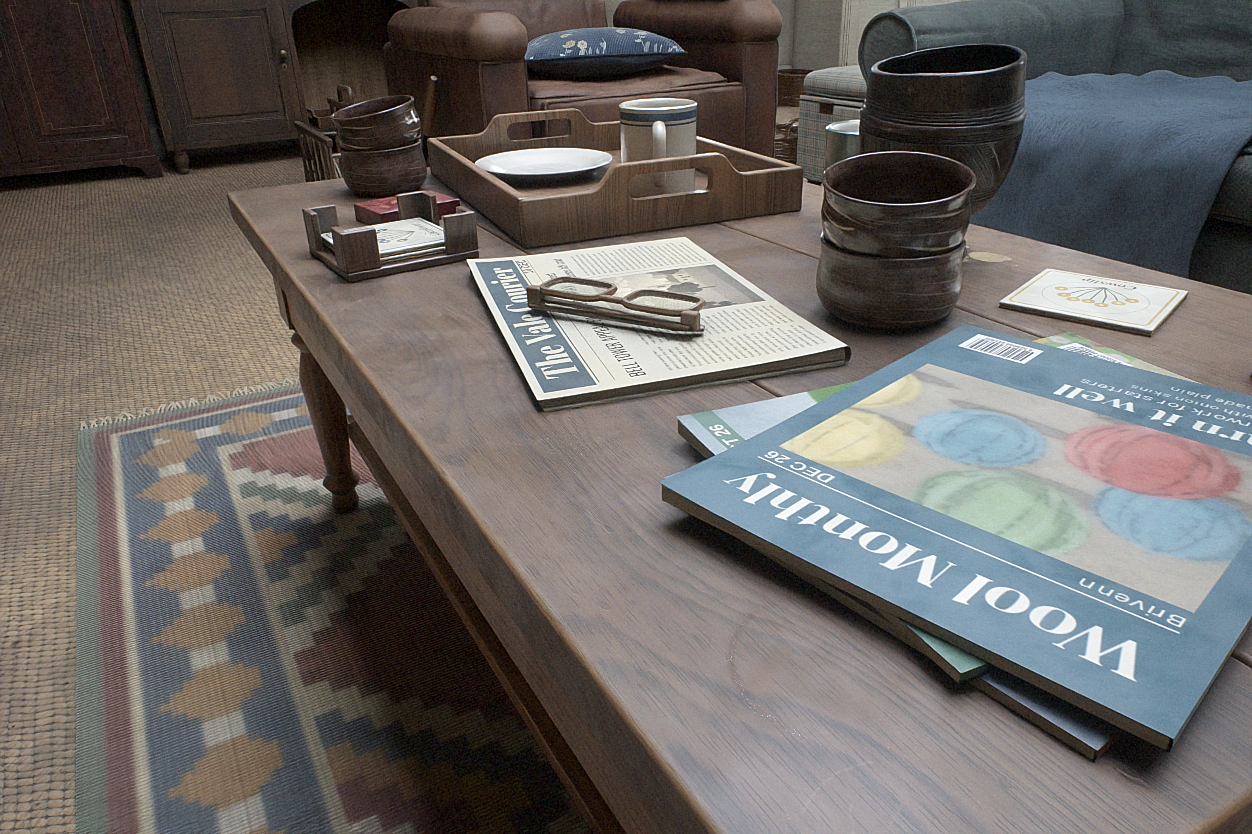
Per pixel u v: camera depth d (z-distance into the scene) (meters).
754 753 0.285
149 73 3.524
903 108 0.665
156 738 0.896
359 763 0.859
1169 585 0.328
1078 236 1.554
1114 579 0.333
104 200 3.303
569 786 0.667
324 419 1.196
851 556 0.350
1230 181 1.327
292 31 3.709
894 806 0.265
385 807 0.812
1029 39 1.966
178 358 1.845
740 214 0.905
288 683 0.962
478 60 2.022
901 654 0.324
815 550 0.354
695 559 0.380
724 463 0.417
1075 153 1.522
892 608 0.326
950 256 0.588
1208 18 1.918
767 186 0.904
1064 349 0.532
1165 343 0.579
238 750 0.879
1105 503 0.380
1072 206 1.543
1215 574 0.333
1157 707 0.274
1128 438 0.431
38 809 0.828
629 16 2.746
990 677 0.304
